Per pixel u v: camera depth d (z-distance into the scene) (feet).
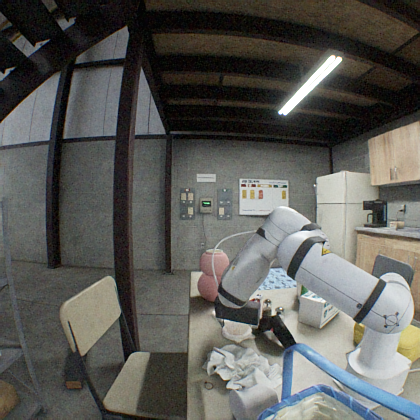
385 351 1.038
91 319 2.268
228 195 13.129
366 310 0.908
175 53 6.460
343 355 1.612
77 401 3.001
